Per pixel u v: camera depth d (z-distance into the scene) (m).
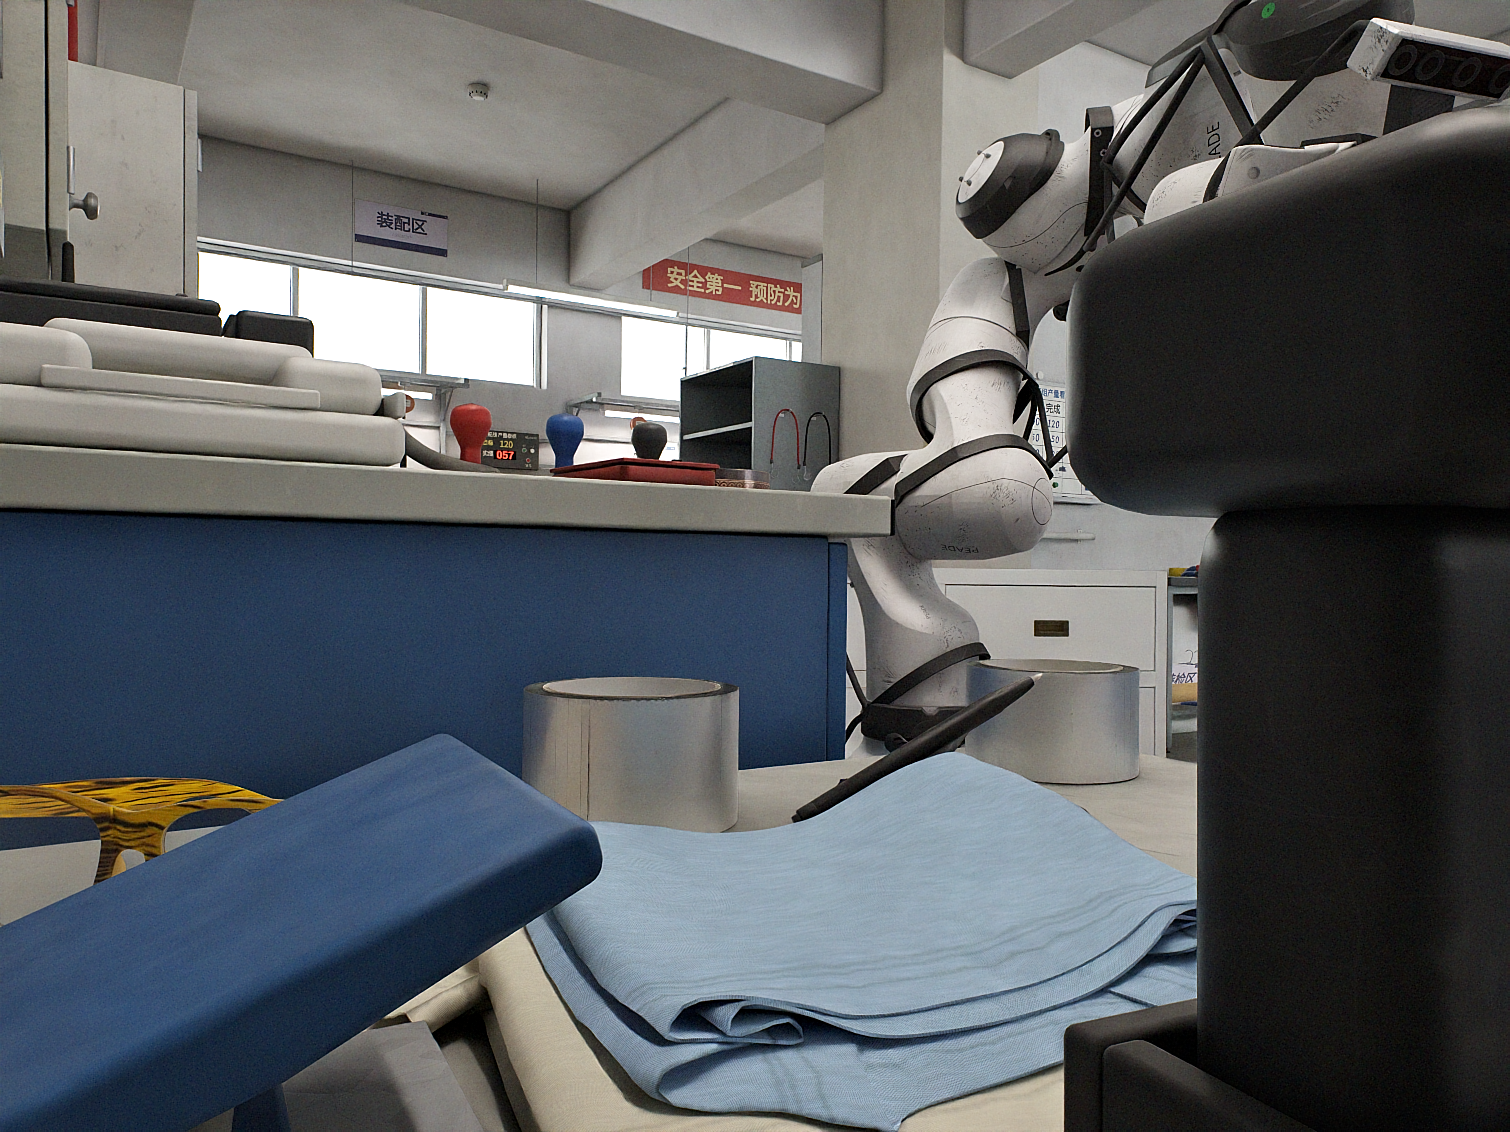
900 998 0.264
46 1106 0.133
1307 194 0.126
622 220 6.651
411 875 0.164
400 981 0.152
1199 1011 0.151
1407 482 0.120
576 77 5.375
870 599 1.052
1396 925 0.128
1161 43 4.984
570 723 0.467
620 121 5.889
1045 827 0.362
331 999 0.148
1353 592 0.130
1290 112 0.717
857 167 4.481
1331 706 0.131
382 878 0.167
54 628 0.499
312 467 0.547
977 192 1.074
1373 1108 0.129
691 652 0.673
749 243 8.042
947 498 0.997
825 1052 0.236
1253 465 0.133
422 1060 0.237
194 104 1.755
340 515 0.554
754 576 0.697
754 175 5.355
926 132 4.120
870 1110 0.219
